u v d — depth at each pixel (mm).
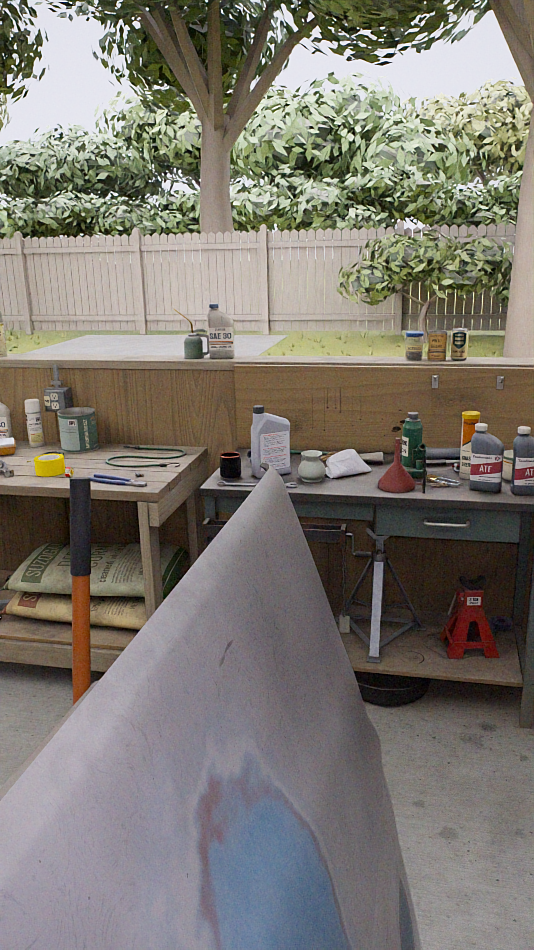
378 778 1487
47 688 3053
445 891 2065
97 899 588
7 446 3173
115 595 2998
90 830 606
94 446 3220
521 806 2361
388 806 1587
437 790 2438
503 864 2147
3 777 2551
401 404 2985
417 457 2748
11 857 523
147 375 3228
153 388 3240
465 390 2915
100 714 680
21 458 3132
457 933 1940
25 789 569
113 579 2991
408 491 2602
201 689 873
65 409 3252
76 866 577
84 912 569
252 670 1042
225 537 1140
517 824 2290
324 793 1134
